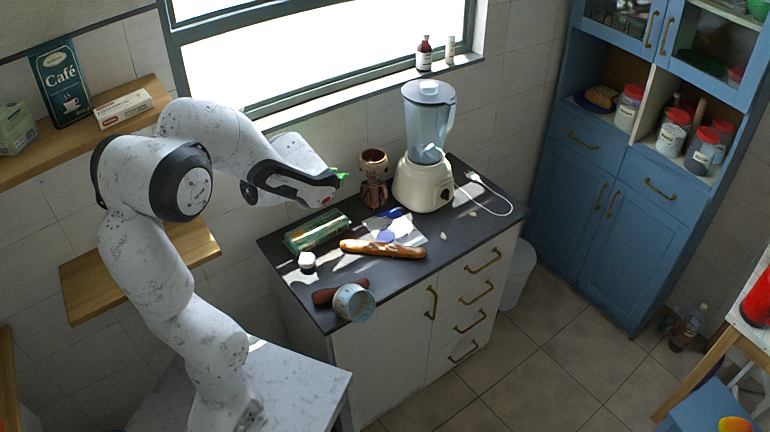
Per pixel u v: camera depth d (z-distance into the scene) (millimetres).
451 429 1815
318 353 1408
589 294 2196
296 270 1310
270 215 1386
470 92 1623
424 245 1383
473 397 1920
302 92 1276
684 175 1548
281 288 1450
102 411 1370
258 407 1026
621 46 1522
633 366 1992
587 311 2239
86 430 1365
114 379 1335
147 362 1391
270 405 1064
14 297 968
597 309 2246
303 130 1285
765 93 1256
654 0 1323
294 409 1059
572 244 2171
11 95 745
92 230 1036
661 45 1351
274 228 1425
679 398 1604
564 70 1816
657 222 1713
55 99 727
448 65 1475
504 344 2114
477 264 1501
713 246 1879
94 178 622
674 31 1316
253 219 1354
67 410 1266
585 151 1882
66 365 1181
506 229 1455
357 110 1362
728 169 1417
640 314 1955
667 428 1391
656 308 2090
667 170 1584
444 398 1920
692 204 1535
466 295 1586
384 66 1400
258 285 1521
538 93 1889
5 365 879
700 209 1512
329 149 1383
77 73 737
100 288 968
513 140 1971
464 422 1836
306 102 1290
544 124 2058
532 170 2227
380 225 1445
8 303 963
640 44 1453
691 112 1603
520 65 1708
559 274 2400
